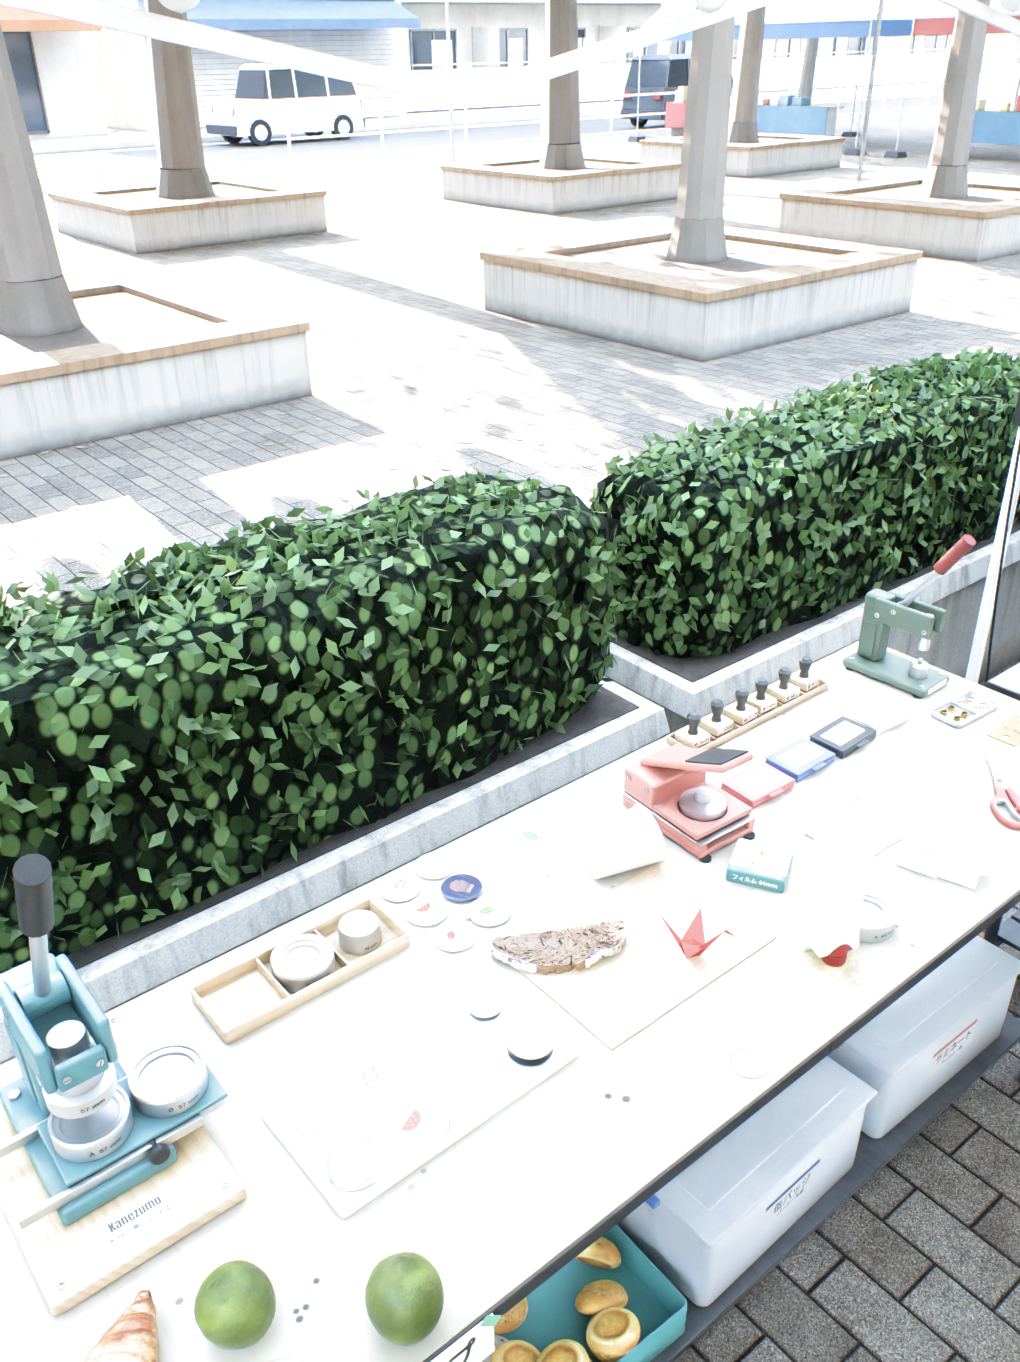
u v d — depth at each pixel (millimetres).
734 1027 1344
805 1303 1767
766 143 16662
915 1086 1889
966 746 1867
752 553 2571
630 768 1695
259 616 1816
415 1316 989
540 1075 1269
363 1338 1028
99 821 1703
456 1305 1053
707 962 1435
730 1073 1284
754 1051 1306
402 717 2060
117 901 1831
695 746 1860
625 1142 1206
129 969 1805
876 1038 1847
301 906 1982
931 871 1574
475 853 1643
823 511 2657
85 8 1007
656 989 1396
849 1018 1353
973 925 1491
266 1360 1012
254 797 1923
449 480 2334
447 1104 1244
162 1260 1098
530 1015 1363
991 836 1656
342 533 2043
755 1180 1626
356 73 1186
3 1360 1016
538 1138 1212
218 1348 1022
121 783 1742
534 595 2164
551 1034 1316
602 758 2372
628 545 2596
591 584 2270
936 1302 1765
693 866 1608
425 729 2115
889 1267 1816
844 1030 1338
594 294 7533
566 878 1590
